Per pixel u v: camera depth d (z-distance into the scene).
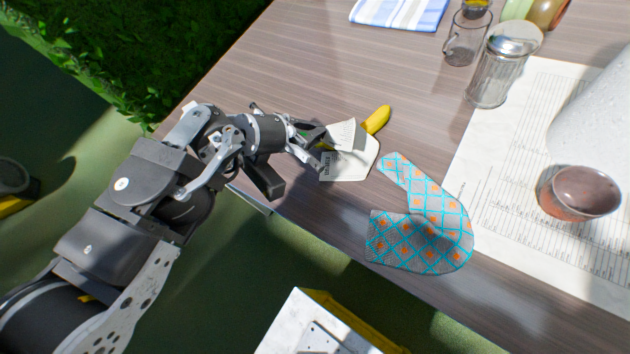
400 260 0.412
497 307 0.361
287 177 0.527
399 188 0.467
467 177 0.449
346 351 0.568
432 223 0.426
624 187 0.376
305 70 0.654
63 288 0.216
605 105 0.329
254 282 1.156
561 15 0.521
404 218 0.436
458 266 0.392
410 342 0.941
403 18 0.639
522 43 0.376
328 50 0.668
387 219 0.445
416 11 0.646
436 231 0.398
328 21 0.721
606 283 0.348
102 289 0.212
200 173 0.263
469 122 0.494
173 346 1.110
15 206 1.617
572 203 0.388
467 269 0.389
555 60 0.513
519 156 0.446
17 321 0.190
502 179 0.435
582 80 0.483
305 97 0.613
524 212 0.406
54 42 1.170
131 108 1.552
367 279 1.063
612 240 0.367
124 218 0.216
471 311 0.366
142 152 0.244
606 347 0.321
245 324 1.087
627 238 0.364
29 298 0.201
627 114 0.307
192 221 0.277
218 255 1.249
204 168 0.267
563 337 0.333
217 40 1.831
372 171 0.493
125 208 0.221
